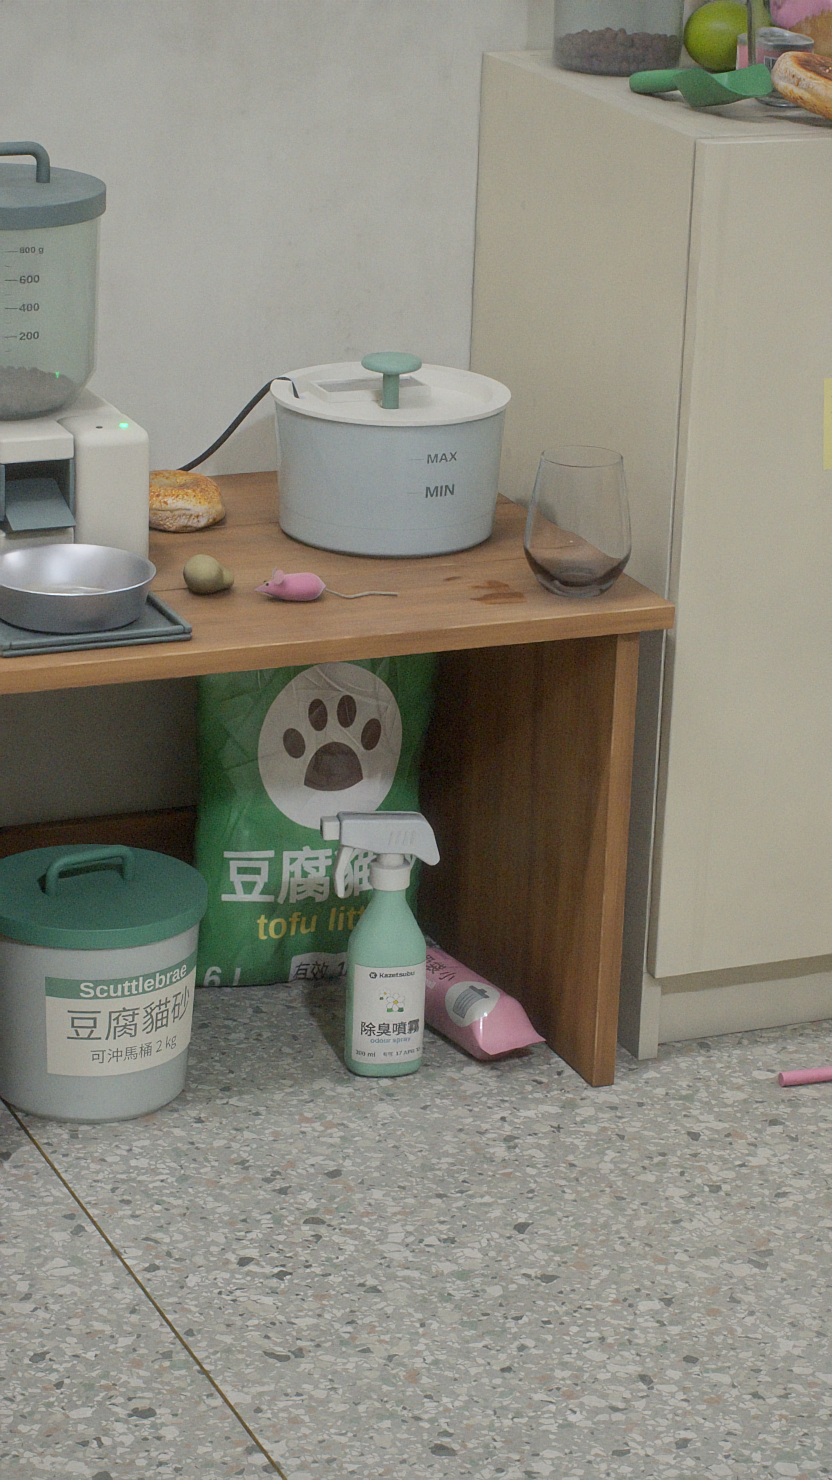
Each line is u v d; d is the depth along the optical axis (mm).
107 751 3367
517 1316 2770
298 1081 3142
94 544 2985
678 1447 2600
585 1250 2873
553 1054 3211
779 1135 3076
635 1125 3085
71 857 3040
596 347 3140
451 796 3364
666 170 2991
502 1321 2762
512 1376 2686
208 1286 2797
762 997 3264
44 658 2825
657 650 3091
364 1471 2556
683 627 3060
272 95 3229
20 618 2859
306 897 3286
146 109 3189
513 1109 3105
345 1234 2884
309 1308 2770
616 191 3076
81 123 3171
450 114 3300
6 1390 2641
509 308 3291
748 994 3258
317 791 3270
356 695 3265
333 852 3284
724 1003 3251
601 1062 3143
